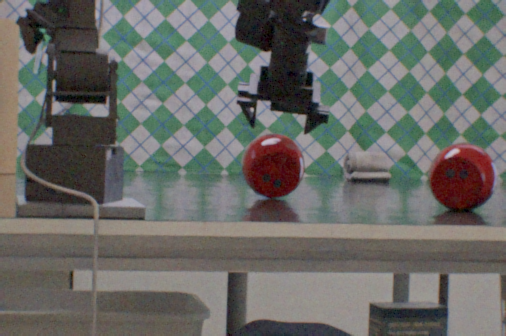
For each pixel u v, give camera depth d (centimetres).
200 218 147.2
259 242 146.4
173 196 188.1
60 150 145.0
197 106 276.2
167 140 277.2
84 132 145.6
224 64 276.8
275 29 180.0
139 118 275.8
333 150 282.3
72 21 154.0
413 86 285.4
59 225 140.5
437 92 287.9
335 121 282.1
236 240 145.8
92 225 141.3
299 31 178.2
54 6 219.0
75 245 142.0
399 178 284.5
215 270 145.4
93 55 149.9
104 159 144.3
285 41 179.2
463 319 553.6
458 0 289.4
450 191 176.3
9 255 141.1
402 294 557.2
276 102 183.9
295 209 168.5
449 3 288.4
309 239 147.6
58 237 141.6
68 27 152.5
